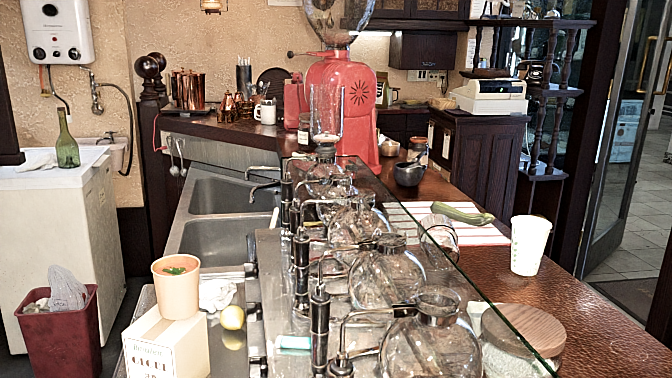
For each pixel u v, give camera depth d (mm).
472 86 2818
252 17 3689
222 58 3744
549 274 1050
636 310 2831
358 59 3925
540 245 1011
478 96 2794
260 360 815
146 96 2674
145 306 1325
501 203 2998
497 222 1320
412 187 1587
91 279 2270
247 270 1132
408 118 3851
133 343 962
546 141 4013
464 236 1227
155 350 949
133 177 2913
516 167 2937
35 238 2165
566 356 791
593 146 2868
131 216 2969
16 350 2316
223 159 2490
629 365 772
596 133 2844
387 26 3535
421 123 3883
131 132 2755
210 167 2509
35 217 2137
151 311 1036
